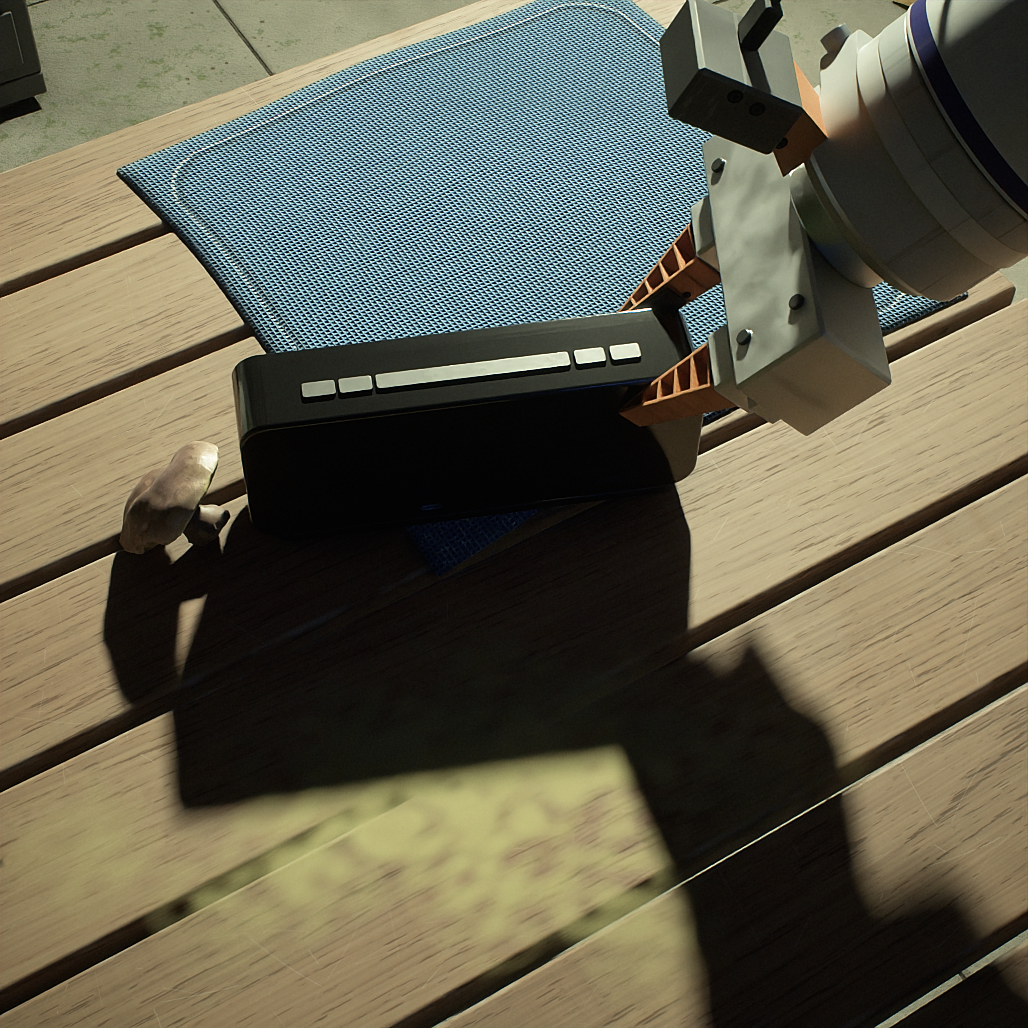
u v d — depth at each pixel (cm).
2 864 66.0
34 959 63.7
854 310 65.7
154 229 87.5
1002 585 74.7
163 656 71.8
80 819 67.2
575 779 68.5
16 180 89.3
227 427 79.4
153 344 82.5
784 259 66.0
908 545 75.9
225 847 66.6
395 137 91.7
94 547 75.3
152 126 92.1
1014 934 66.3
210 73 211.9
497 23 97.7
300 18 218.6
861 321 65.7
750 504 77.2
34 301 84.1
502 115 92.9
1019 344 83.4
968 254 62.8
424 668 71.7
